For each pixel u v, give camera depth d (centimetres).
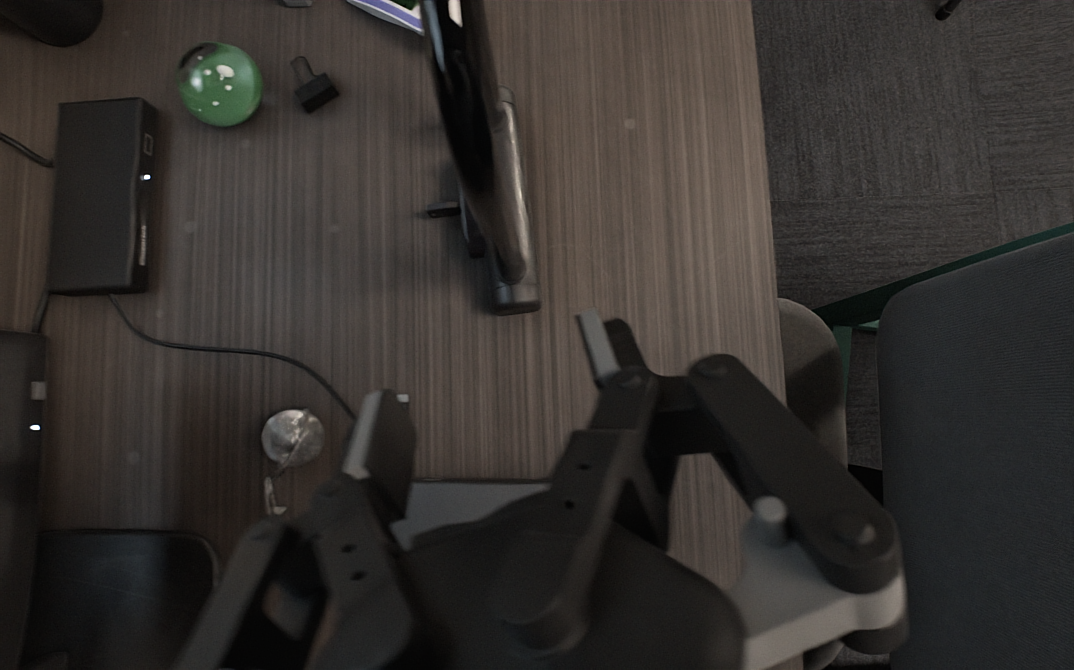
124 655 47.4
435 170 51.8
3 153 54.5
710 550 46.9
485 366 49.6
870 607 8.8
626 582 9.8
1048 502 40.3
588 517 10.4
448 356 49.9
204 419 50.5
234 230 52.3
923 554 54.4
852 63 125.7
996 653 45.6
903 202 121.7
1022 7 125.0
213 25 54.7
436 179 51.7
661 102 51.3
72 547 48.7
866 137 123.7
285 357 50.4
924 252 120.3
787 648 9.1
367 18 53.8
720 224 49.8
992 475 45.2
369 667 9.3
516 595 9.4
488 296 50.3
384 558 11.5
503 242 34.6
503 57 52.7
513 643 9.5
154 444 50.5
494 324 50.0
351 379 50.2
